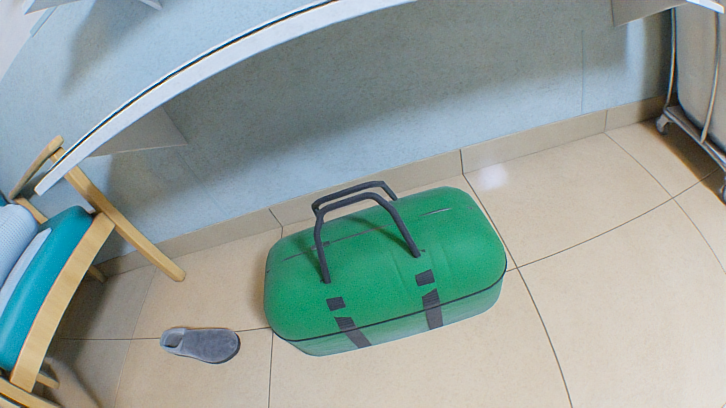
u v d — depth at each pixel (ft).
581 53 1.786
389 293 1.513
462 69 2.055
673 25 0.959
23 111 1.937
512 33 1.785
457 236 1.469
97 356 2.725
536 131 2.399
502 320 1.662
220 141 2.483
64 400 2.290
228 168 2.689
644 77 1.764
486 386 1.402
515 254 1.957
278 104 2.274
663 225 1.375
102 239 2.289
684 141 1.617
